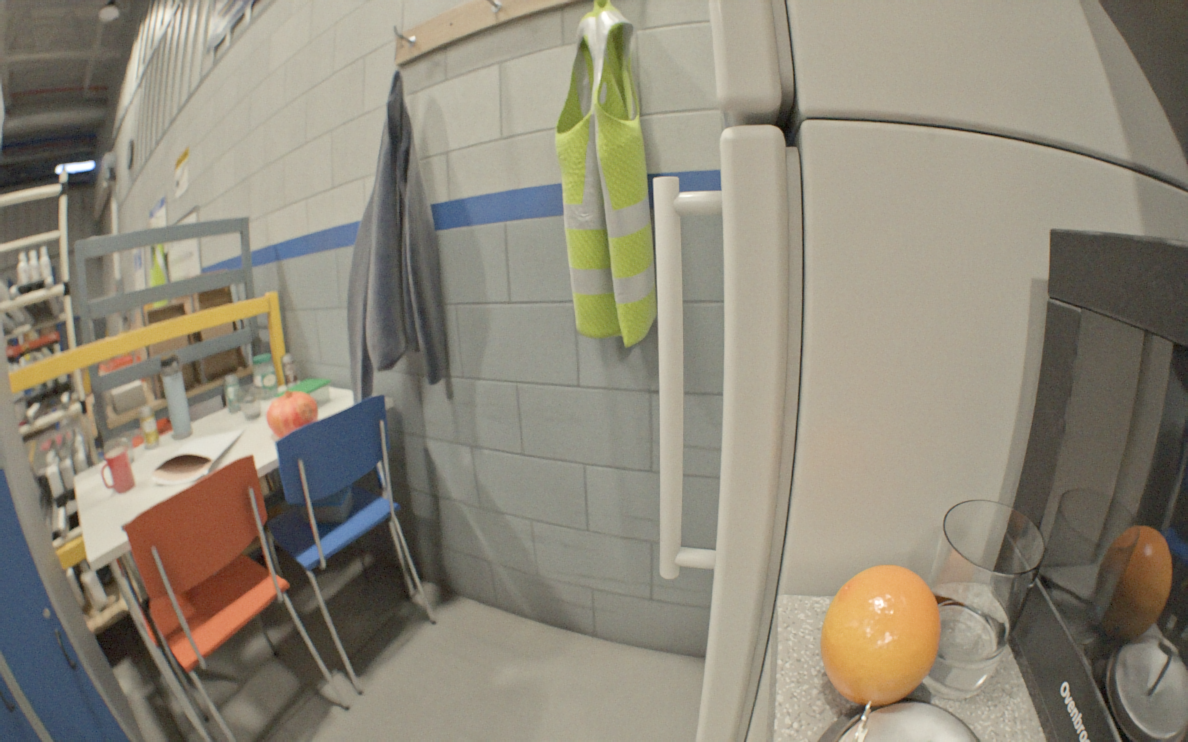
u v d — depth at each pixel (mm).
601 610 1336
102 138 3961
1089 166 182
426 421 1438
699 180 1000
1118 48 134
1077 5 149
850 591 217
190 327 1198
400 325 1238
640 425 1167
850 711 195
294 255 1578
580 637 1375
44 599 294
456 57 1155
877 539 306
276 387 1462
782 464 338
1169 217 136
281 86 1473
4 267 2172
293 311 1642
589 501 1267
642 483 1196
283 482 924
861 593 208
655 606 1262
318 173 1445
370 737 911
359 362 1327
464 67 1152
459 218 1244
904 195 259
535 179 1141
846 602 214
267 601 824
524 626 1426
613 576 1291
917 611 181
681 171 1011
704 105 961
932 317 265
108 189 3300
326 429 1025
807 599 307
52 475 667
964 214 242
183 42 1940
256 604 799
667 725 1016
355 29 1273
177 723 650
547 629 1413
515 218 1182
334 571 1617
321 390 1532
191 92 1895
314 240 1509
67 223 3698
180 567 570
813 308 298
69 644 331
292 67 1429
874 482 301
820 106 269
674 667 1220
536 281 1194
